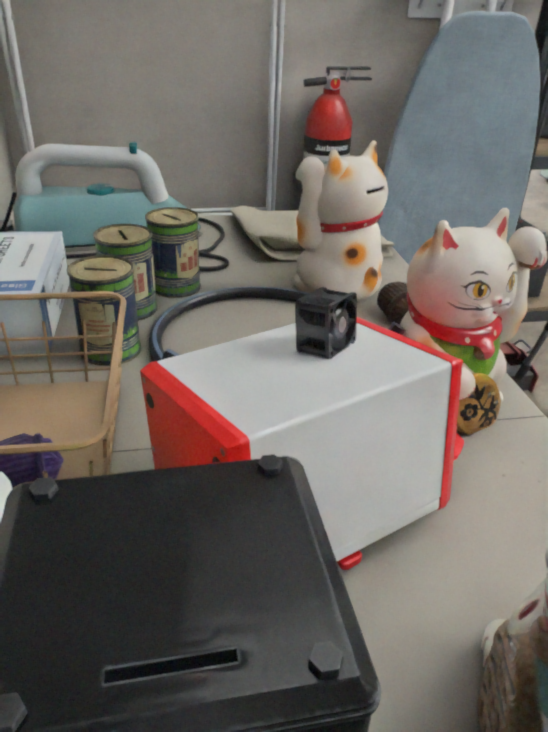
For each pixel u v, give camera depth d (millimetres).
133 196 943
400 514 446
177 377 419
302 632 196
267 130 1413
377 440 404
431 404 422
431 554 462
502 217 553
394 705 365
